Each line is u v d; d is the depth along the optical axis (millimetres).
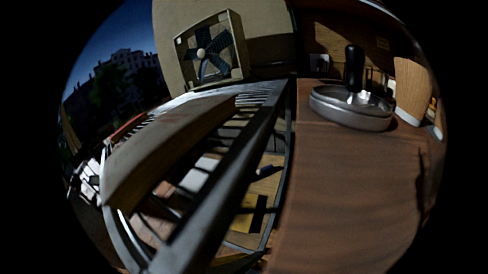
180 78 681
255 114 151
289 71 470
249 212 461
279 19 305
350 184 50
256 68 511
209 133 124
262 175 661
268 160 752
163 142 73
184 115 116
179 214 484
